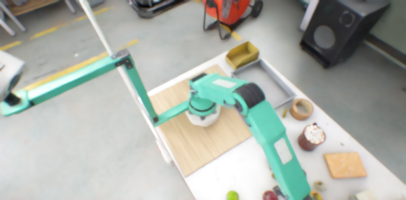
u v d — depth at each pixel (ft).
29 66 7.780
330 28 6.264
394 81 6.760
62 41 8.445
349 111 6.254
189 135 3.324
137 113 6.517
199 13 9.047
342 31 5.976
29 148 6.043
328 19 6.198
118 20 9.018
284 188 1.939
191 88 2.883
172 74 7.295
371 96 6.498
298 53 7.576
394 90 6.580
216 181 2.974
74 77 1.889
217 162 3.116
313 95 6.604
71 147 6.007
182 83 3.880
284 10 8.918
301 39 7.398
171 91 3.794
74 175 5.580
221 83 2.268
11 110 1.719
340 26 6.010
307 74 7.054
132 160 5.732
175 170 5.542
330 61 6.759
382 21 6.148
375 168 2.979
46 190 5.406
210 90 2.297
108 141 6.058
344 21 5.803
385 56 7.334
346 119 6.120
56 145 6.058
